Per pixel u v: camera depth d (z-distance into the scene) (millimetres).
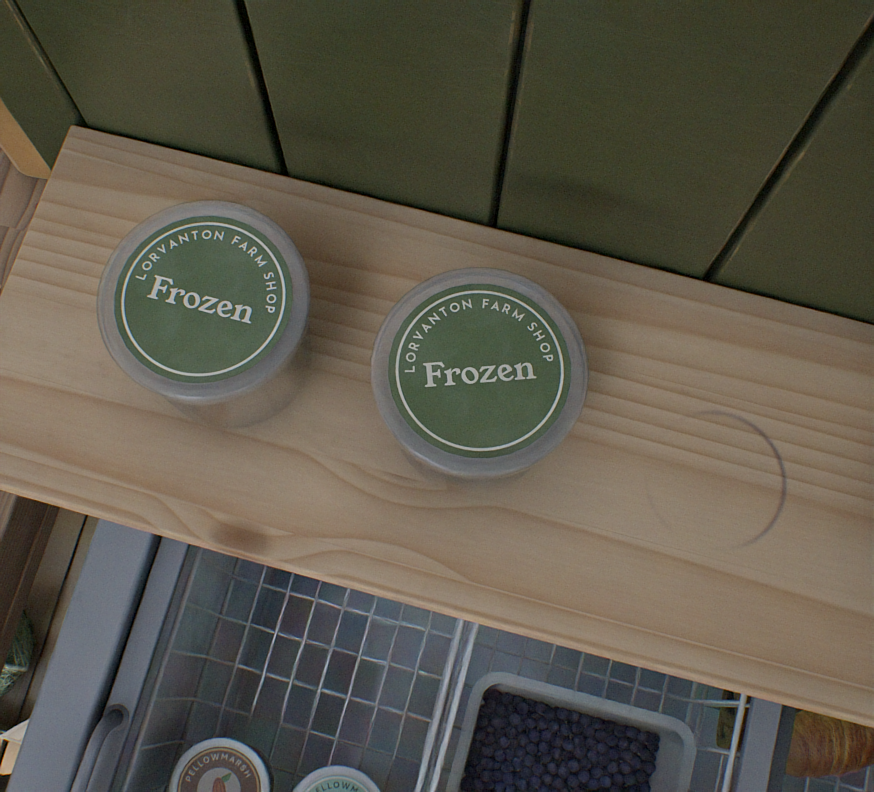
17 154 963
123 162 604
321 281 585
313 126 544
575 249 592
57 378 568
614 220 554
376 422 563
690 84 425
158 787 1033
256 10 457
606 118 465
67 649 857
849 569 543
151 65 527
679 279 587
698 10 382
